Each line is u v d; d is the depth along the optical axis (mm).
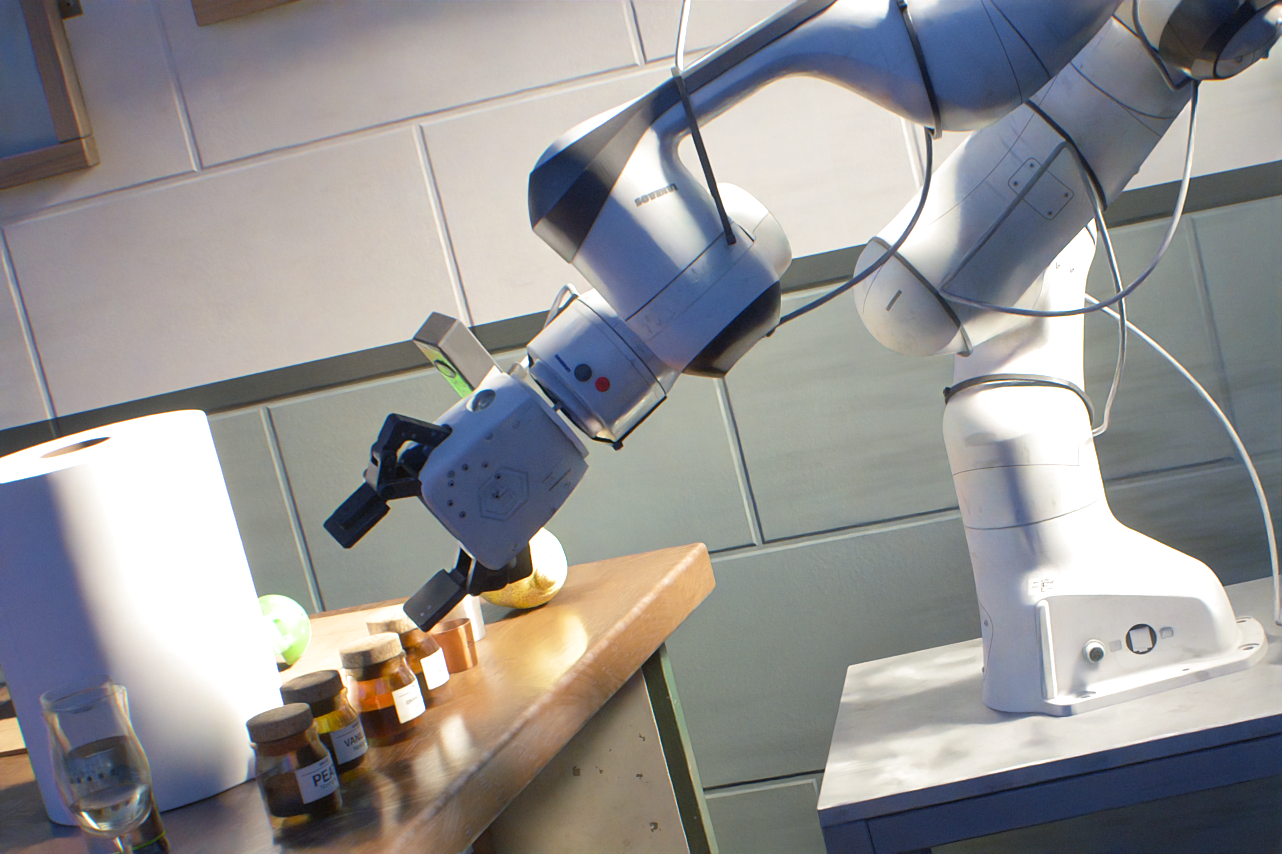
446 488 1886
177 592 2020
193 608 2030
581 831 2570
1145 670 2186
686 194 1826
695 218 1823
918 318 2063
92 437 2103
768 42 1812
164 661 2019
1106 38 1994
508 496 1918
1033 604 2166
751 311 1833
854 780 2130
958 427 2172
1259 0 1860
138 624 2008
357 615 2532
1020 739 2133
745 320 1833
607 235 1812
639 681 2516
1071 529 2169
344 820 1904
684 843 2553
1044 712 2183
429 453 1907
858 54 1808
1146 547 2201
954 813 2085
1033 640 2173
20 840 2056
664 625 2377
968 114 1827
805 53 1812
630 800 2551
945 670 2367
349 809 1928
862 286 2082
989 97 1820
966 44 1800
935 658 2411
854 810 2085
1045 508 2161
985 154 2069
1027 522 2164
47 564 1990
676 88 1813
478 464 1892
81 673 2010
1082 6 1812
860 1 1811
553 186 1808
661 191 1814
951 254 2055
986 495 2168
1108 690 2169
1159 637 2181
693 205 1826
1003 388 2166
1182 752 2065
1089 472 2180
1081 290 2187
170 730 2028
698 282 1820
